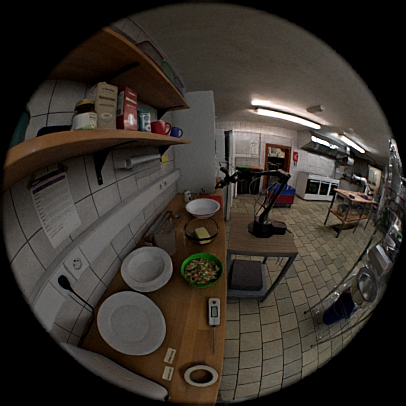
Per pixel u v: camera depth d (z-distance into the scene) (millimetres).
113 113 251
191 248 624
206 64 639
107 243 370
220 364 133
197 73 801
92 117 157
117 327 192
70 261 191
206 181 1315
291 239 713
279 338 497
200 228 699
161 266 458
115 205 484
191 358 157
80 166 277
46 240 138
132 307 282
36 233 103
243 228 884
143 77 287
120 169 502
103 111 213
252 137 3296
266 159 3449
